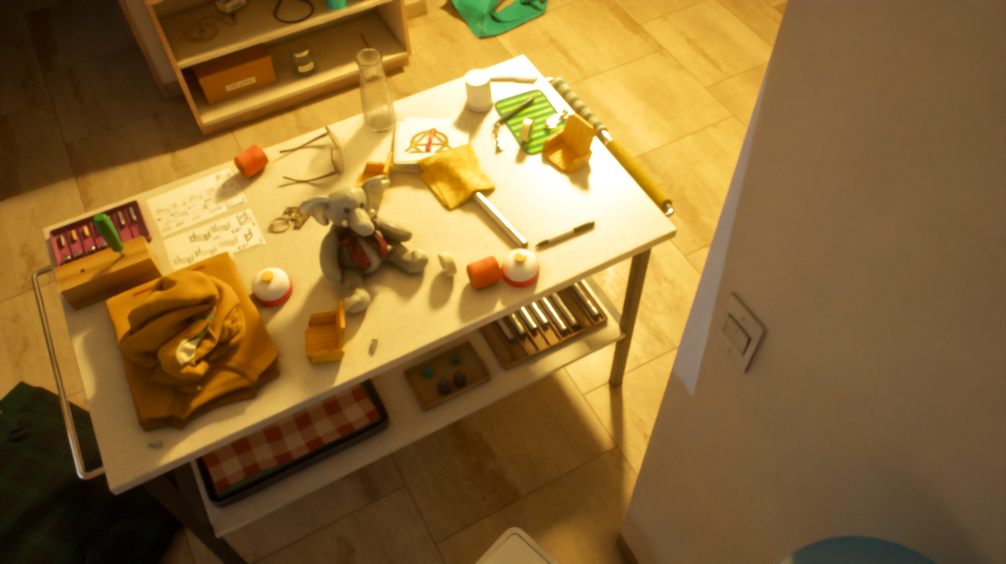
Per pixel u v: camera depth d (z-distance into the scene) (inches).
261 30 114.38
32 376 97.38
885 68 27.91
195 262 69.50
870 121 29.50
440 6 140.88
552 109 80.46
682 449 58.27
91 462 90.02
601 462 89.96
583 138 75.05
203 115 119.14
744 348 43.81
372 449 77.63
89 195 115.05
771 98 33.91
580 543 84.57
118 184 116.27
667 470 62.73
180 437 59.70
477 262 66.50
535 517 86.30
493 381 81.94
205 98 121.38
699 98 125.85
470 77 78.57
